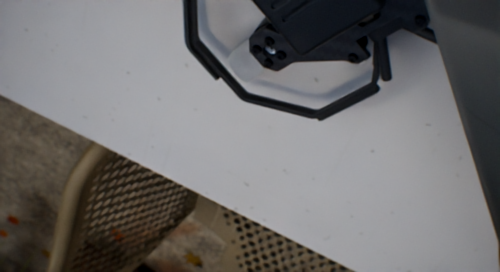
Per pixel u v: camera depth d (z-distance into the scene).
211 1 0.292
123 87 0.340
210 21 0.299
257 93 0.313
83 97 0.354
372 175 0.318
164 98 0.335
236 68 0.292
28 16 0.334
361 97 0.276
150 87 0.334
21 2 0.330
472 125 0.078
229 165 0.346
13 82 0.366
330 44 0.250
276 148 0.328
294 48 0.232
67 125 0.371
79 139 1.569
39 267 1.953
